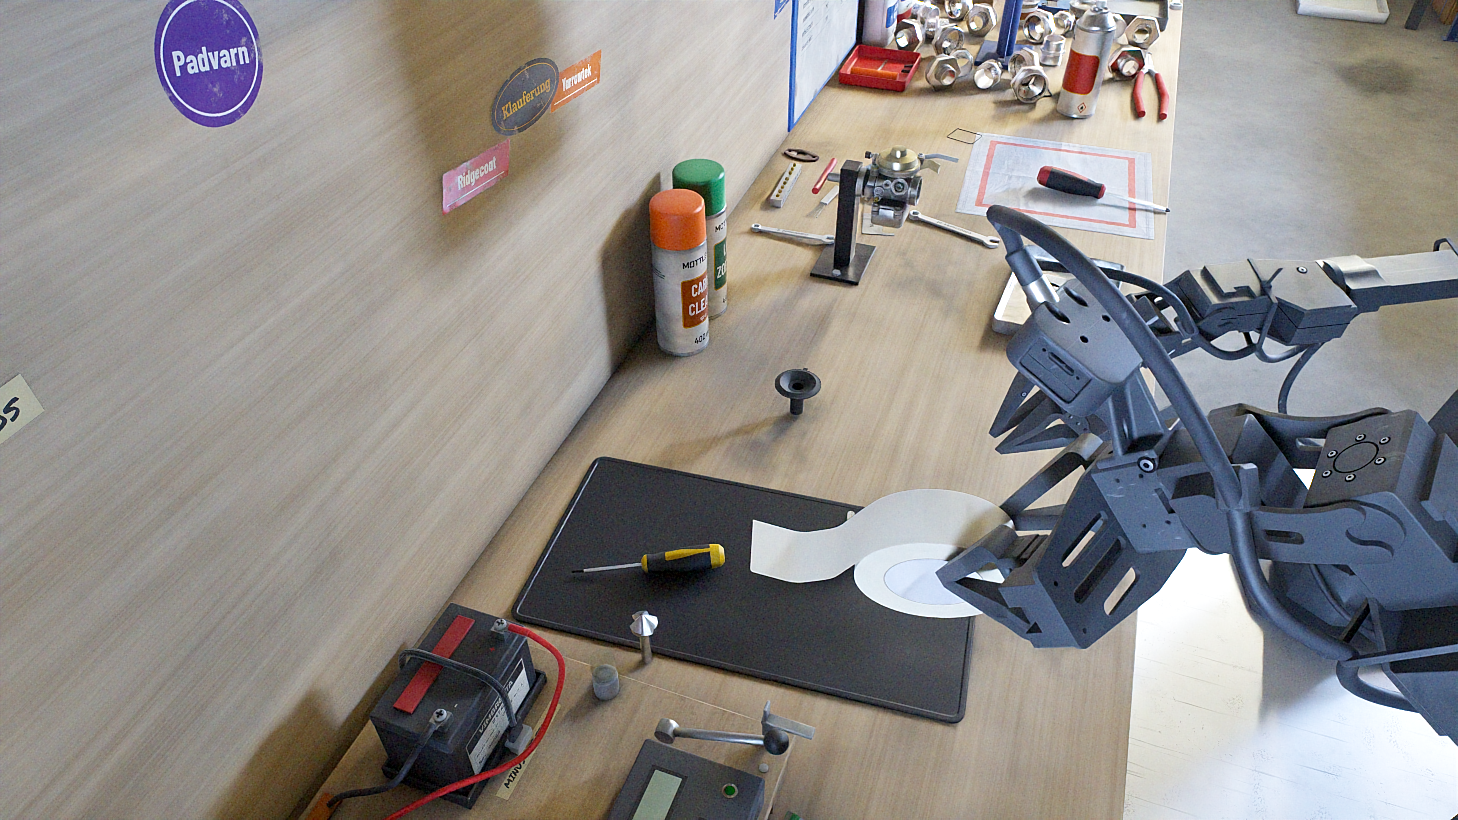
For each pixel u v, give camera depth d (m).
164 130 0.533
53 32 0.464
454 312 0.842
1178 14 2.132
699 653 0.897
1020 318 1.285
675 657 0.894
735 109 1.408
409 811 0.710
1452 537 0.347
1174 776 0.940
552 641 0.910
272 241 0.626
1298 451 0.405
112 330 0.531
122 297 0.532
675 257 1.135
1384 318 2.807
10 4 0.443
